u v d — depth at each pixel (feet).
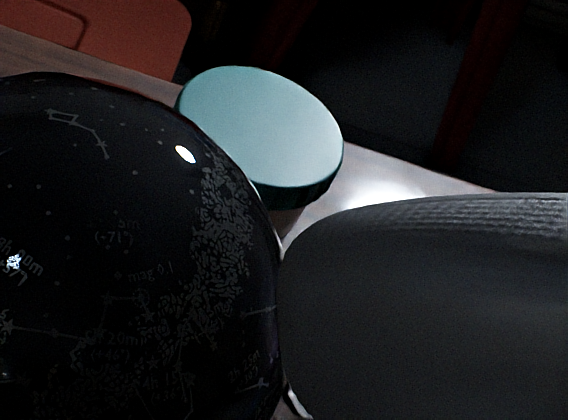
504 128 6.380
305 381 0.407
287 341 0.410
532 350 0.353
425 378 0.373
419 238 0.381
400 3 6.759
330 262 0.392
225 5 5.286
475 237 0.374
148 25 3.394
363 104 6.177
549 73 6.768
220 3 5.274
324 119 1.847
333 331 0.390
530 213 0.380
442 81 6.463
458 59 6.612
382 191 1.986
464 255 0.370
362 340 0.383
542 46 6.898
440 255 0.373
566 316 0.349
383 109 6.198
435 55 6.575
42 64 1.937
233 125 1.784
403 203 0.405
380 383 0.383
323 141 1.818
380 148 6.021
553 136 6.455
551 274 0.355
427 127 6.212
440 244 0.376
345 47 6.401
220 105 1.801
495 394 0.362
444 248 0.375
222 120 1.784
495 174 6.148
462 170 6.096
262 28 5.690
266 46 5.722
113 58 3.271
